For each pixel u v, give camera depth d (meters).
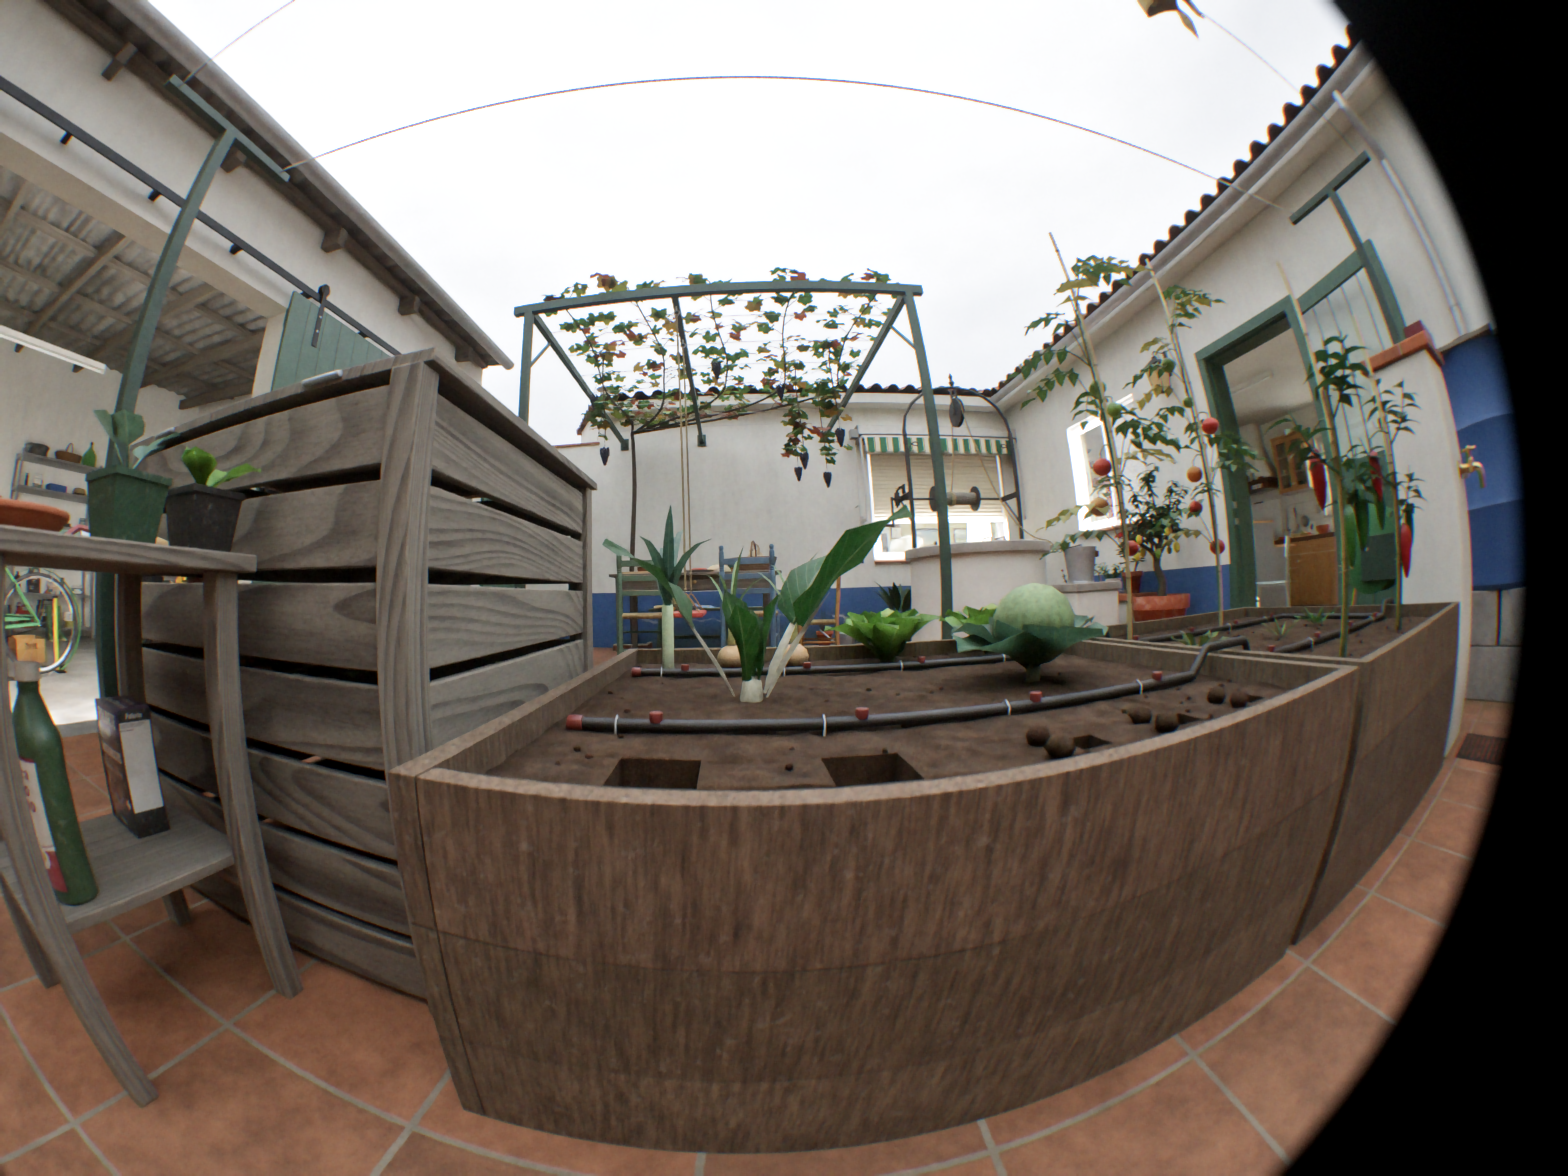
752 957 0.294
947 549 2.393
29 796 0.215
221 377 4.868
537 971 0.319
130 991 0.284
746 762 0.499
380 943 0.505
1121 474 0.958
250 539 0.576
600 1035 0.306
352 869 0.517
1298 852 0.163
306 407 0.573
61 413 3.285
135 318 3.034
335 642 0.537
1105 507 1.018
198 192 0.726
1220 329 1.644
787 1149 0.261
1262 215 0.895
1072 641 0.620
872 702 0.730
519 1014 0.318
